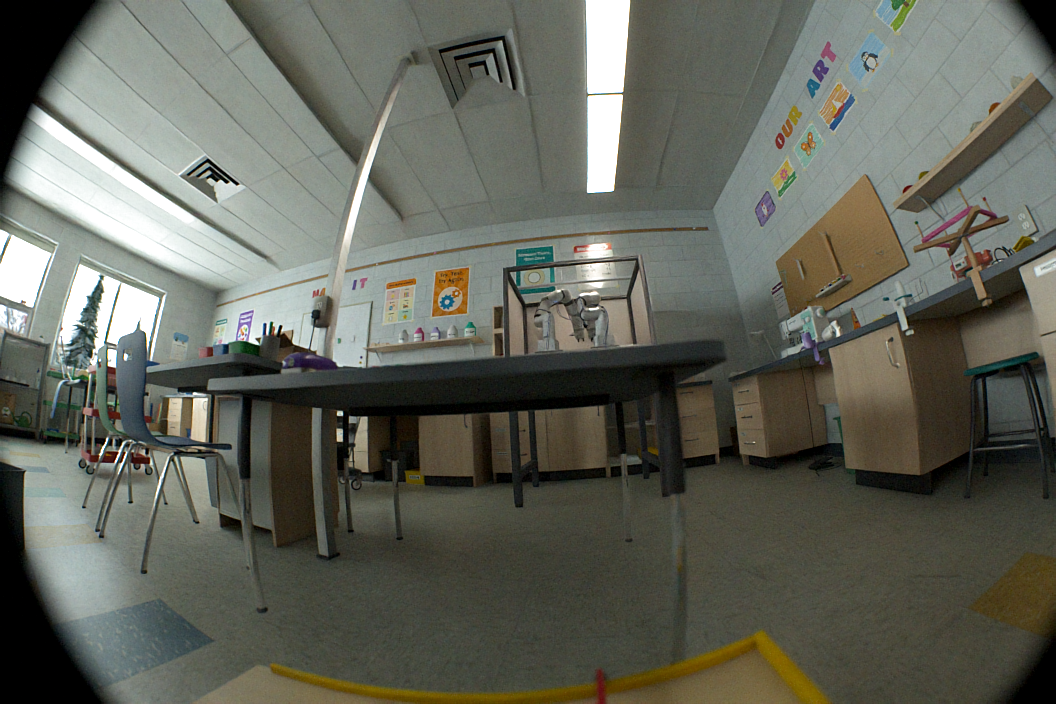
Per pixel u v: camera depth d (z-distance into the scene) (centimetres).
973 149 50.7
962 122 55.4
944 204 80.3
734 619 50.0
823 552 65.6
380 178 267.4
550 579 84.0
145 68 67.9
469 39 153.2
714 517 121.9
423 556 100.4
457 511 169.7
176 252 270.4
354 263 377.7
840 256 161.7
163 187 171.3
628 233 353.7
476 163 270.7
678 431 49.6
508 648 50.2
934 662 15.3
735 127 228.7
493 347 306.5
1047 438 32.3
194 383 104.5
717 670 25.2
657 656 43.9
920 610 27.0
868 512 78.5
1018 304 49.0
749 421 214.8
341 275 115.8
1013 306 51.4
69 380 96.8
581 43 162.3
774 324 258.7
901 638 24.0
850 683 21.6
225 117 144.5
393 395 64.2
